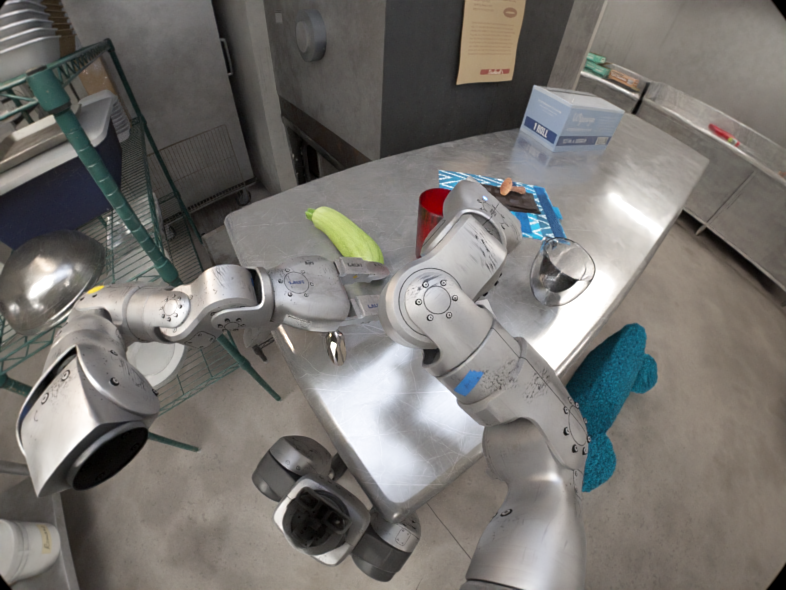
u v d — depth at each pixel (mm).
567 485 148
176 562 737
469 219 189
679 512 862
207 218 1712
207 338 250
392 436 320
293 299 274
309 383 354
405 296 174
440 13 533
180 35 967
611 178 752
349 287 445
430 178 637
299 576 776
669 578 706
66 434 99
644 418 1150
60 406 108
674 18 1740
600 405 885
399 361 378
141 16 809
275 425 1117
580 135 788
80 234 423
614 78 2408
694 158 1096
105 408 120
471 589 108
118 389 135
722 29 1487
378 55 572
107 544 717
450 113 800
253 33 1011
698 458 1000
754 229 1693
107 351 156
